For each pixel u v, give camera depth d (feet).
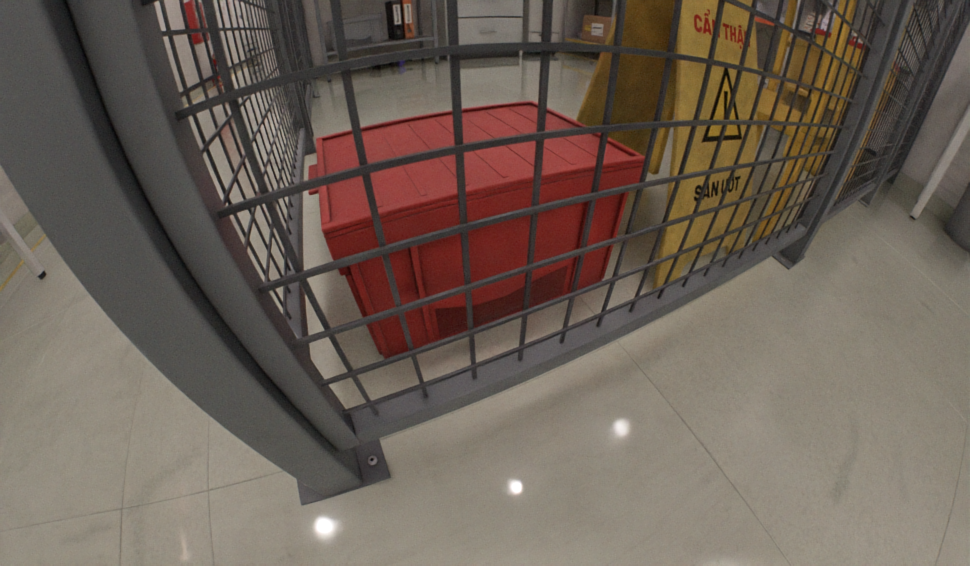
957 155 2.509
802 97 2.086
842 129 1.309
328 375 1.461
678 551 0.903
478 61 8.012
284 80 0.367
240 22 20.518
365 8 7.297
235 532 0.918
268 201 0.462
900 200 3.326
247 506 1.001
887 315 1.603
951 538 0.546
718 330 1.613
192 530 0.882
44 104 0.167
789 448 1.107
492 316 1.656
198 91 12.287
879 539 0.695
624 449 1.207
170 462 1.065
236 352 0.539
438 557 0.944
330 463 0.904
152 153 0.308
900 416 1.064
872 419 1.102
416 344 1.551
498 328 1.662
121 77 0.230
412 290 1.331
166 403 1.273
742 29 1.270
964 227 2.324
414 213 1.072
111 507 0.837
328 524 0.998
